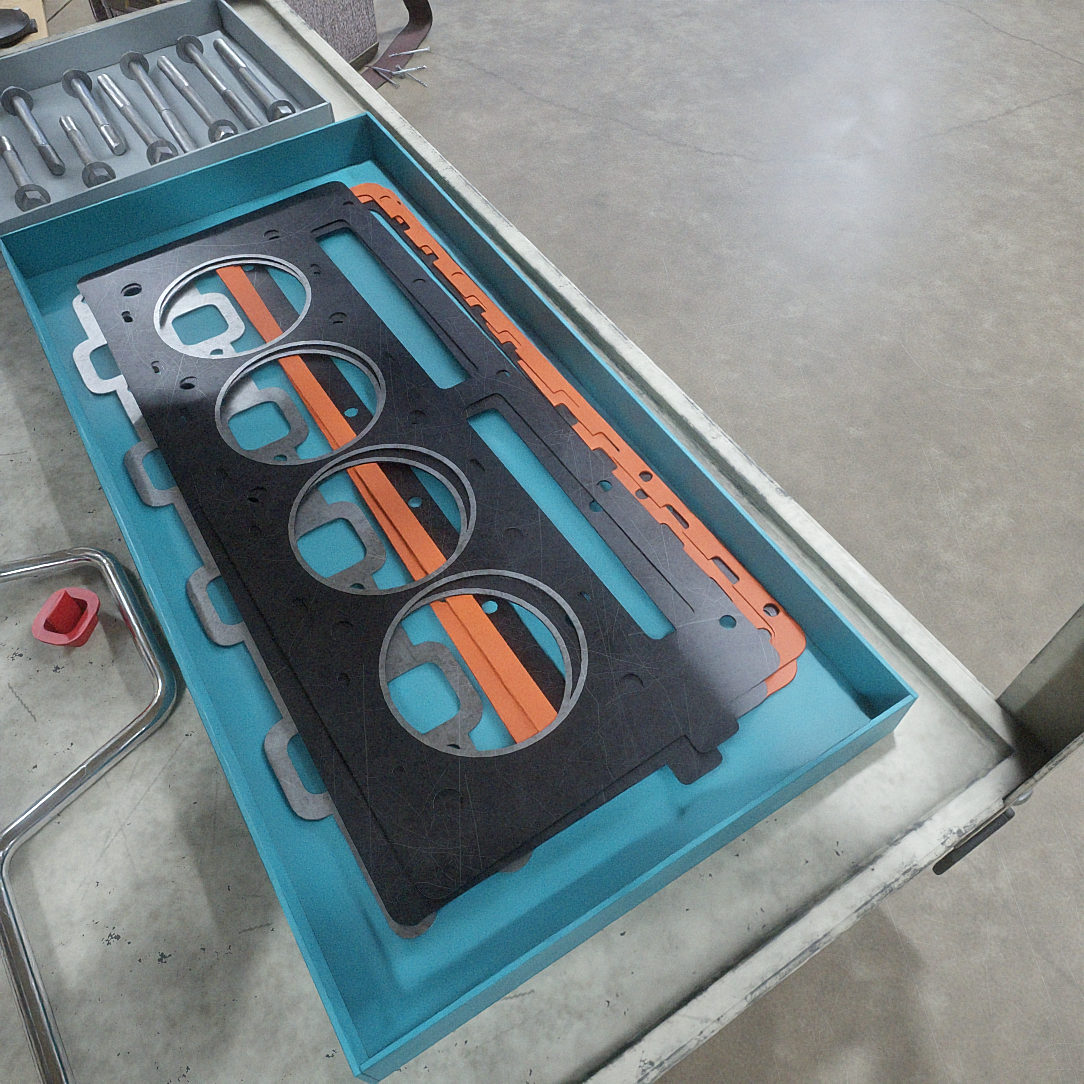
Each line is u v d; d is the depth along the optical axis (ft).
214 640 1.595
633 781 1.419
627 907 1.306
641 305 3.317
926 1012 1.980
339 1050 1.242
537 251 2.160
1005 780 1.399
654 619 1.610
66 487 1.823
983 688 1.489
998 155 3.809
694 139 3.923
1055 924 2.078
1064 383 3.050
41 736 1.516
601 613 1.589
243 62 2.671
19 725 1.528
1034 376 3.071
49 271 2.199
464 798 1.405
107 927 1.340
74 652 1.606
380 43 4.454
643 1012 1.261
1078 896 2.112
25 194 2.266
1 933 1.295
